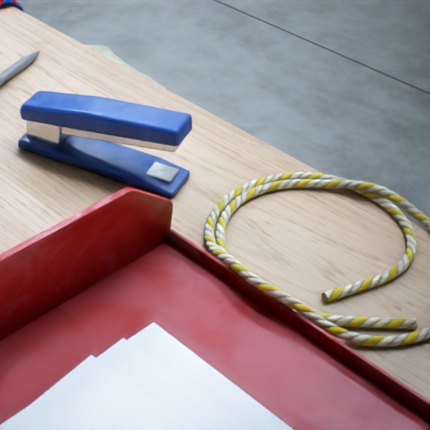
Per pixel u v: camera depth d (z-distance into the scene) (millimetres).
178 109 729
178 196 630
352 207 626
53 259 504
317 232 601
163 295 540
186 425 453
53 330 513
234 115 2132
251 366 495
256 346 507
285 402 474
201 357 499
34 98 658
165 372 485
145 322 521
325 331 505
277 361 498
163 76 2281
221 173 655
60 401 464
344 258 580
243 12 2616
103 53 2364
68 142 666
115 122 616
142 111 622
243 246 587
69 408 460
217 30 2511
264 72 2314
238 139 694
